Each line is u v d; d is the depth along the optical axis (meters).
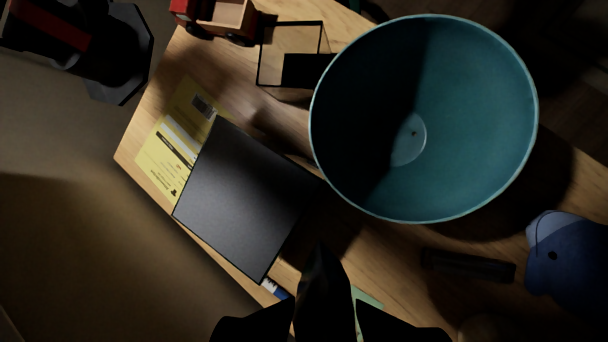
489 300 0.274
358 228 0.315
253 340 0.084
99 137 0.497
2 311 0.188
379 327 0.106
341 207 0.320
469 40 0.176
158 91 0.400
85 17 0.329
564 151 0.242
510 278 0.266
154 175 0.414
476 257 0.269
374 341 0.120
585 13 0.757
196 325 0.295
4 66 0.491
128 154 0.432
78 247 0.283
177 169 0.398
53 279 0.240
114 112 0.633
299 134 0.330
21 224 0.263
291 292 0.351
